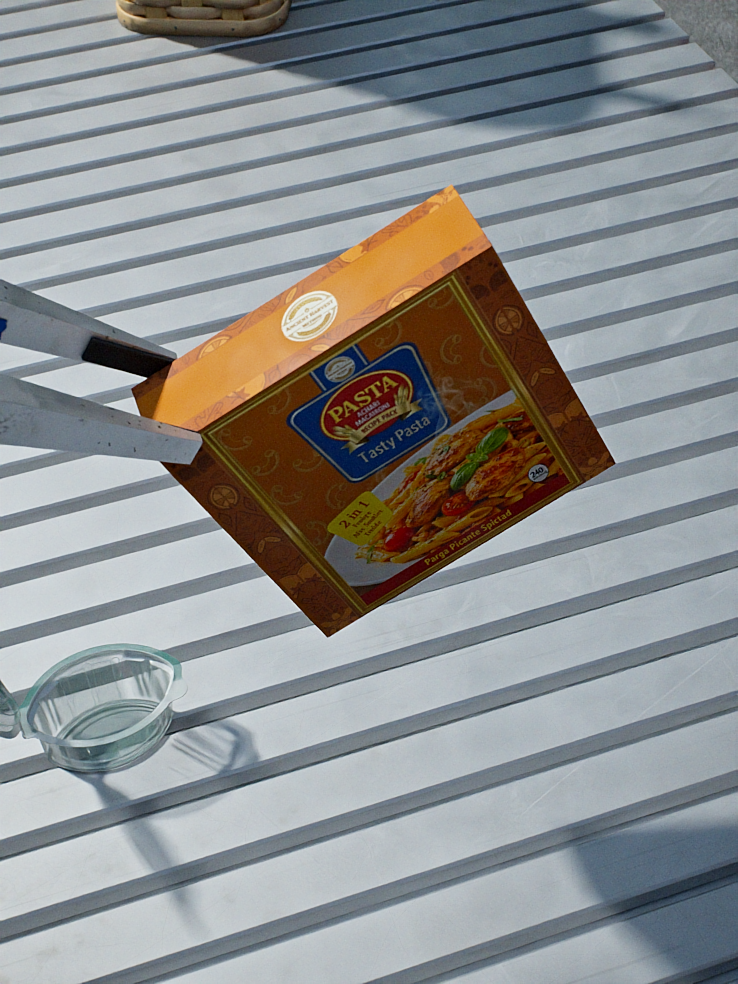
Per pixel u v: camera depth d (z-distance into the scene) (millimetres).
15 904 650
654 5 1174
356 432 539
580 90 1093
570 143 1044
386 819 689
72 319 523
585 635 744
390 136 1064
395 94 1094
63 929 641
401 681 727
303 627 768
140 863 662
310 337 516
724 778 686
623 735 709
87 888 655
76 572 782
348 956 629
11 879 659
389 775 691
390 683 727
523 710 714
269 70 1132
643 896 649
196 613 760
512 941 637
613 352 891
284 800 683
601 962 624
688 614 751
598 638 742
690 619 749
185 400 526
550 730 705
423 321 515
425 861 659
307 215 994
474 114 1075
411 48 1139
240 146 1053
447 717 722
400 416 541
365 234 978
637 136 1048
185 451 509
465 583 769
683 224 976
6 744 708
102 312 937
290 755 701
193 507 812
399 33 1155
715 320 908
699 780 684
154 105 1093
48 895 653
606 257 954
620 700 716
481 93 1092
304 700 721
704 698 716
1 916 646
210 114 1082
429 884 662
